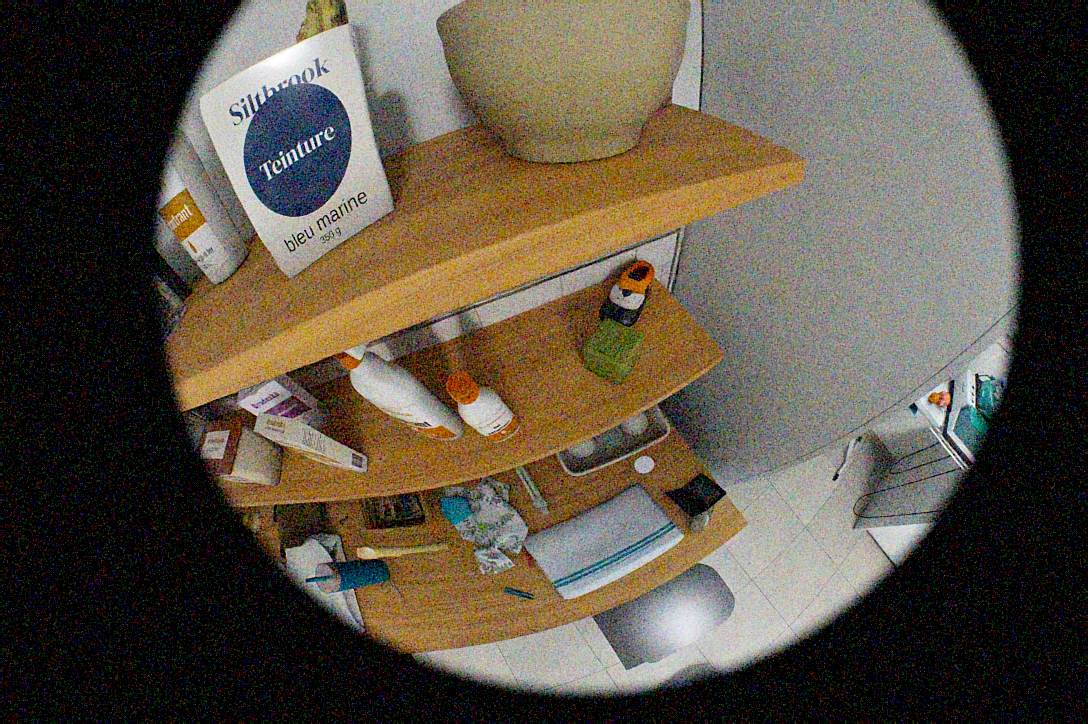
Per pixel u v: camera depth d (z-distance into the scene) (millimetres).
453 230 119
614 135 154
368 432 295
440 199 144
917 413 630
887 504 474
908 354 164
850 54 139
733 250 461
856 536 501
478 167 173
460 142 229
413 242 115
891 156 151
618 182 144
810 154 259
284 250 90
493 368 410
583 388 385
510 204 132
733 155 180
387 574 250
